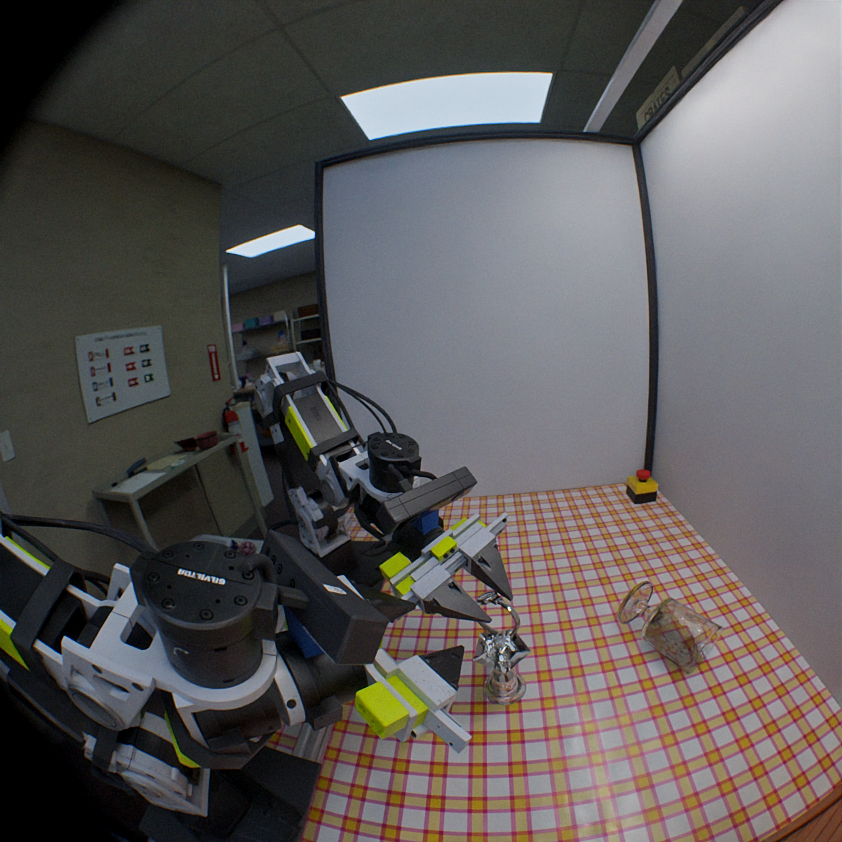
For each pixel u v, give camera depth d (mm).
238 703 88
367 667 174
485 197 754
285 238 3149
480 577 366
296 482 506
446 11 664
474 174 734
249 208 2095
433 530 375
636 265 807
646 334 860
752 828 98
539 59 1017
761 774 161
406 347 858
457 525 422
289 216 2570
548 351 869
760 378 464
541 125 1684
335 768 241
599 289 826
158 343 1252
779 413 423
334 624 133
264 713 111
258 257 3515
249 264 3679
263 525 1635
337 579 175
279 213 2421
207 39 365
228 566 118
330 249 775
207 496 1575
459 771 260
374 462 360
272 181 1802
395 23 689
